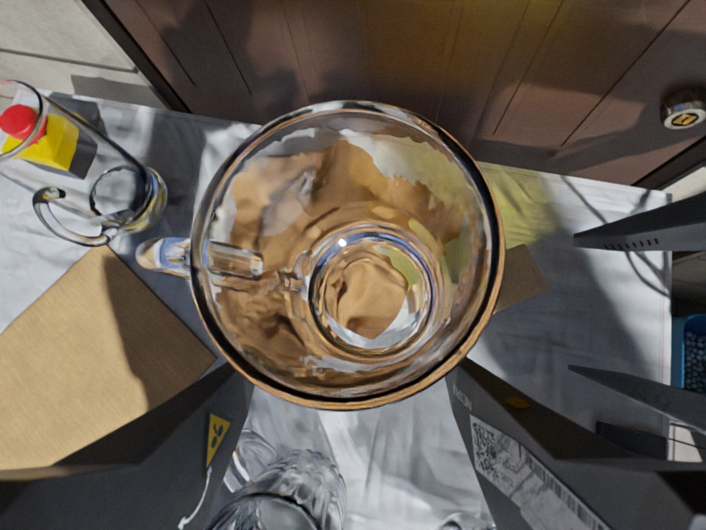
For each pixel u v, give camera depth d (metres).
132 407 0.380
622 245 0.122
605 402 0.361
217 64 0.556
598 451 0.069
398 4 0.394
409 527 0.343
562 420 0.079
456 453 0.356
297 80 0.546
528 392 0.367
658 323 0.377
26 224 0.445
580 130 0.512
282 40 0.480
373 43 0.452
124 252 0.429
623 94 0.440
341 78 0.524
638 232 0.112
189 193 0.444
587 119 0.489
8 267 0.432
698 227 0.105
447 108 0.534
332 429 0.368
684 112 0.415
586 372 0.110
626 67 0.405
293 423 0.371
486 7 0.375
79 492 0.053
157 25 0.506
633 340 0.374
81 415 0.380
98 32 0.530
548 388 0.367
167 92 0.654
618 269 0.393
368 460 0.359
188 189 0.445
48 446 0.374
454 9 0.383
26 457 0.373
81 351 0.398
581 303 0.386
